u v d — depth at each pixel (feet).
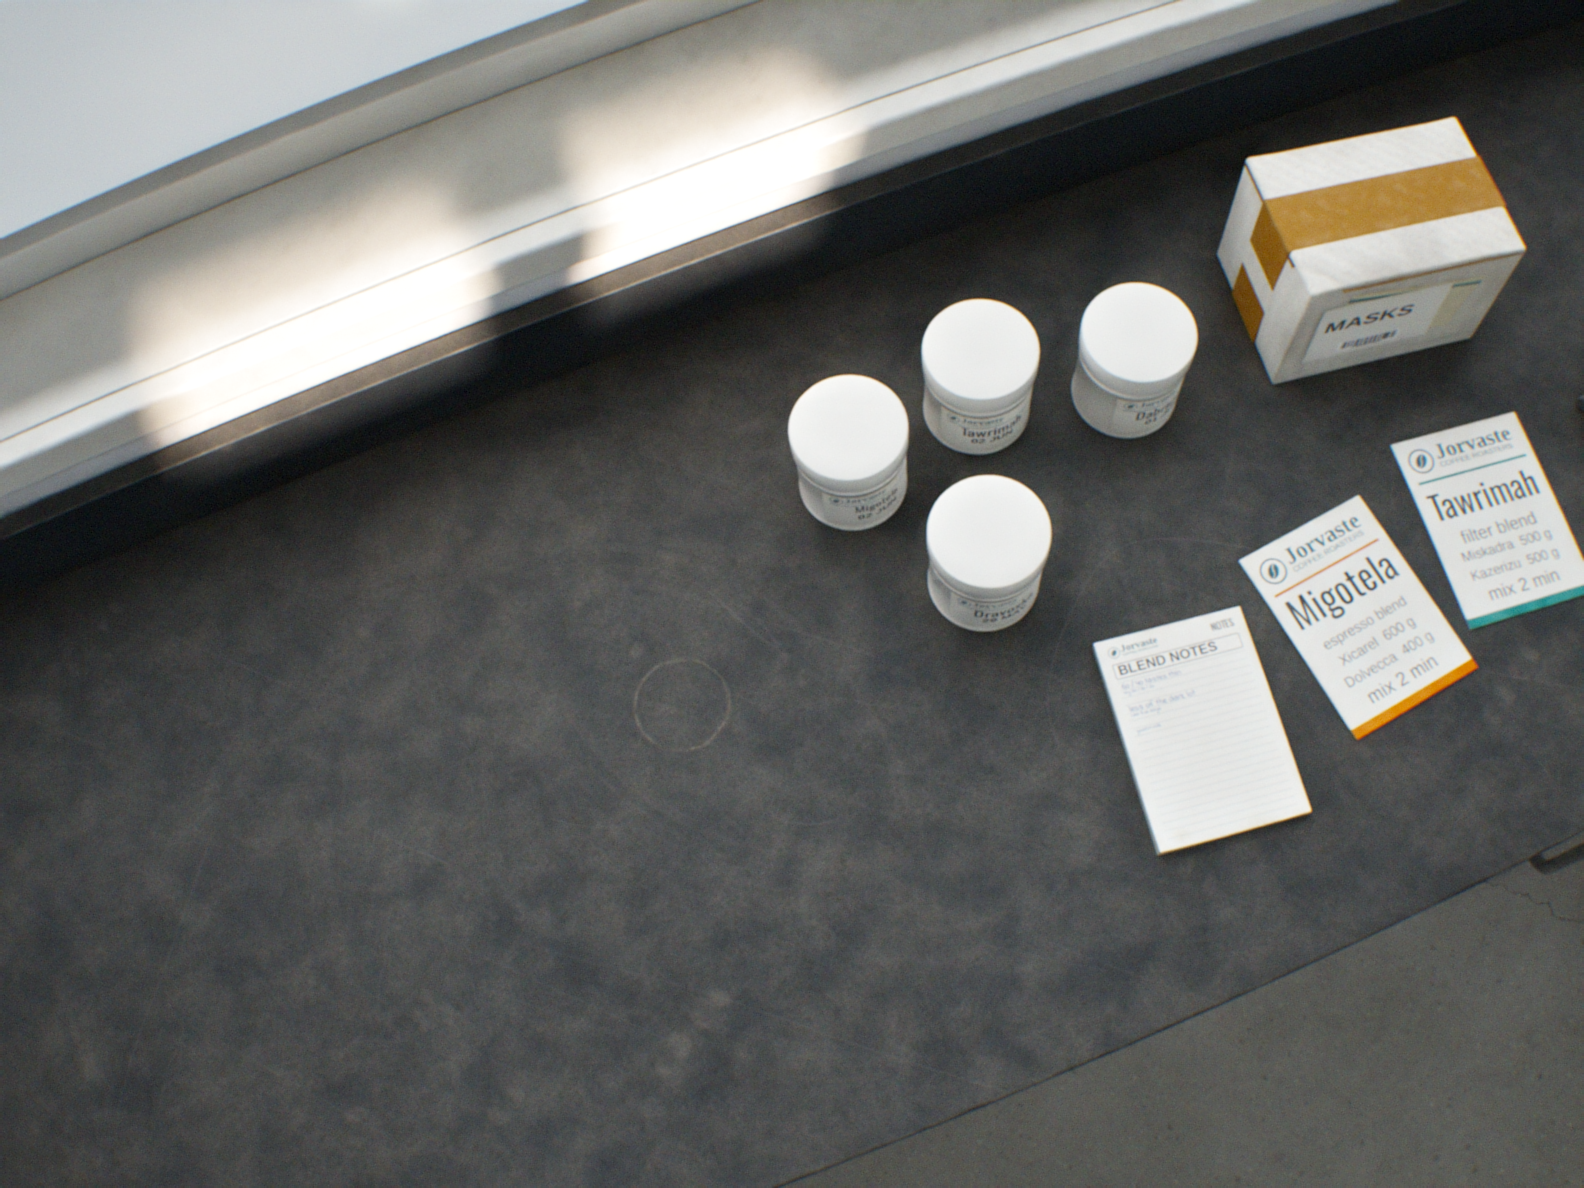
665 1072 2.922
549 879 3.094
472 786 3.186
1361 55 3.506
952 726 3.137
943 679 3.177
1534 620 3.092
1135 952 2.922
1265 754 3.019
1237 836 2.988
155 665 3.367
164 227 3.200
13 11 2.590
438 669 3.296
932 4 3.223
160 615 3.415
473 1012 3.001
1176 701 3.081
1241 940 2.908
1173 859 2.985
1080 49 3.138
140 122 2.978
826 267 3.543
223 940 3.105
